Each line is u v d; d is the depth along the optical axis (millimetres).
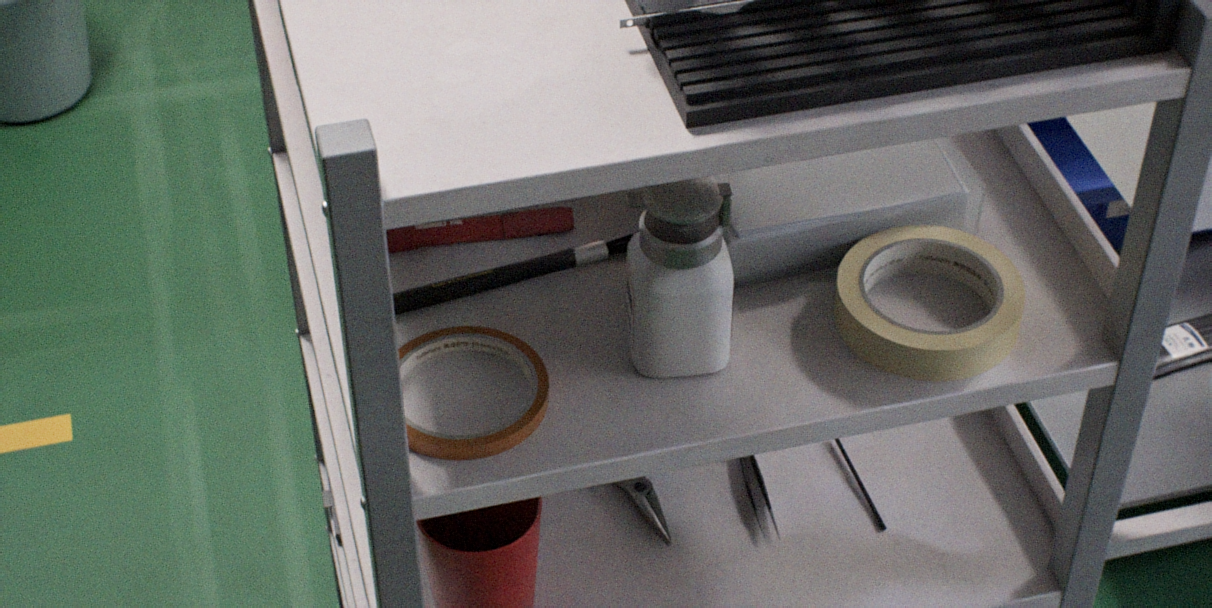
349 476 1290
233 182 3050
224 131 3148
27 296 2854
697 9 959
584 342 1095
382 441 973
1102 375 1085
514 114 920
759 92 916
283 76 1284
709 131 910
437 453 1027
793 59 927
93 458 2614
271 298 2850
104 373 2735
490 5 988
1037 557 1238
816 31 945
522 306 1117
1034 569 1231
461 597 1145
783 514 1265
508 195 890
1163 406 2386
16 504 2554
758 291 1126
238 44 3328
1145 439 2344
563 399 1062
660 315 1038
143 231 2963
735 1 966
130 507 2549
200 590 2447
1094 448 1133
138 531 2519
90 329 2802
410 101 928
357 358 931
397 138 907
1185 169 991
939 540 1248
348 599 1672
